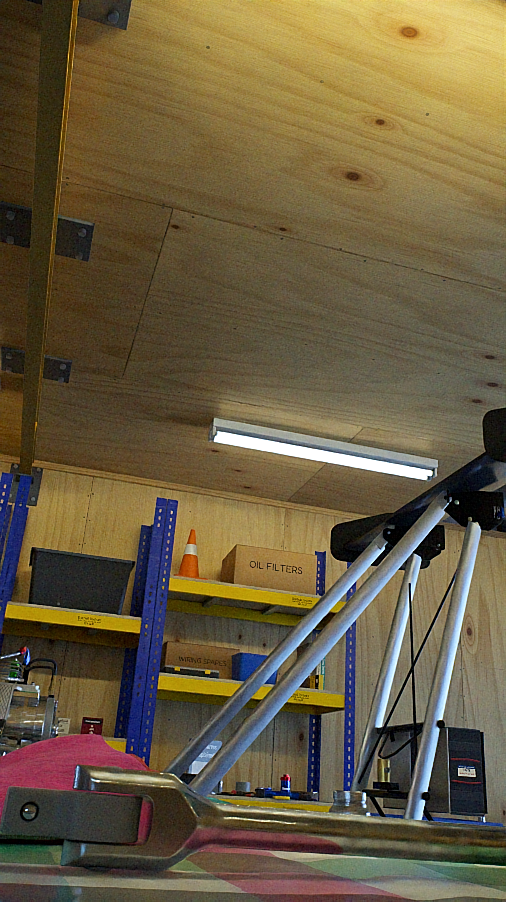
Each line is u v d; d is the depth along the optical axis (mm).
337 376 3341
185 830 312
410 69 1914
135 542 4466
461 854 355
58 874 287
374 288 2747
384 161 2196
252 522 4724
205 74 1968
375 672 4590
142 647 3717
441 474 4261
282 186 2314
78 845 298
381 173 2239
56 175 2138
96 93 2045
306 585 4159
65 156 2261
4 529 4238
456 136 2097
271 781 4190
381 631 4699
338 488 4559
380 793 2555
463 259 2568
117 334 3146
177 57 1927
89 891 250
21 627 4045
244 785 3903
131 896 245
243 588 3978
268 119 2086
